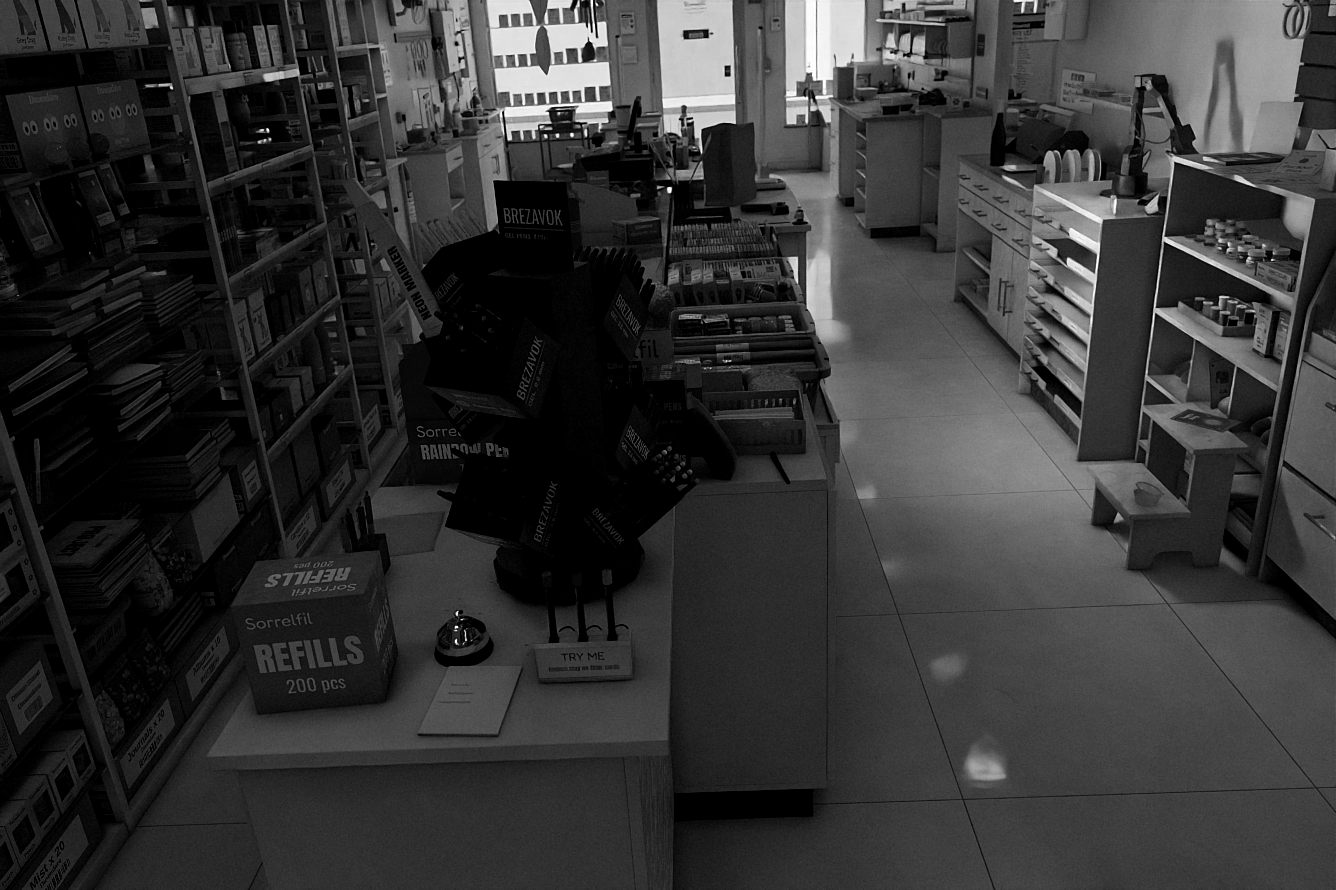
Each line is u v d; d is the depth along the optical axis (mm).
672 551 1764
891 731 2655
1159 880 2168
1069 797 2404
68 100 2487
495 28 11084
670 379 2000
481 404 1465
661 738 1312
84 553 2332
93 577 2309
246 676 3046
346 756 1328
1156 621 3042
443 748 1320
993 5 7009
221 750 1340
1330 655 2844
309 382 3780
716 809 2391
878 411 4705
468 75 10472
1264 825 2291
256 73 3369
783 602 2176
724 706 2280
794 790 2366
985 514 3723
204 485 2898
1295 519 2994
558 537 1561
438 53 9085
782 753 2326
